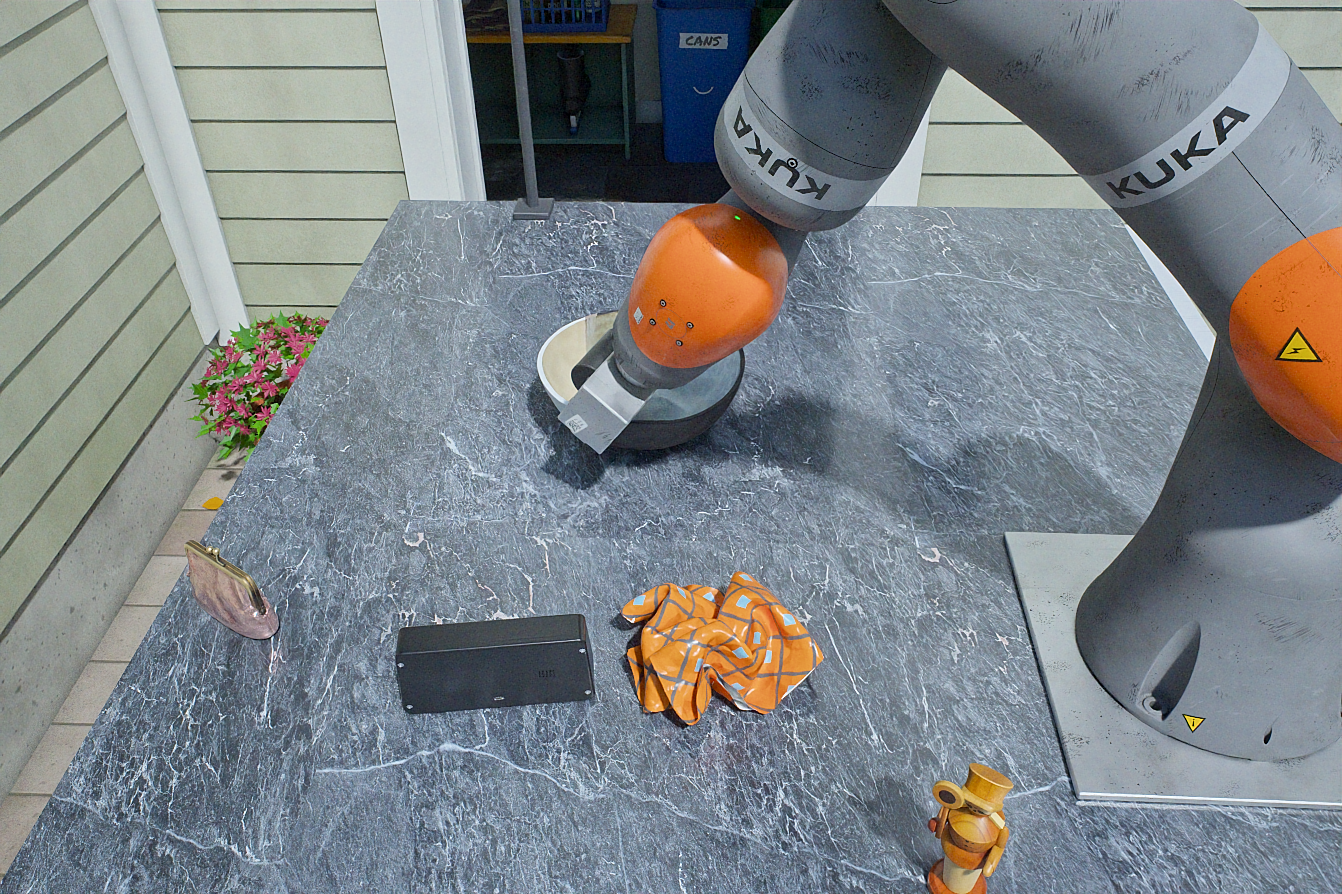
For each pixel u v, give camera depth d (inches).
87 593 82.16
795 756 36.19
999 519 45.47
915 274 62.34
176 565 90.75
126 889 32.70
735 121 30.76
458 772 35.86
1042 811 34.41
